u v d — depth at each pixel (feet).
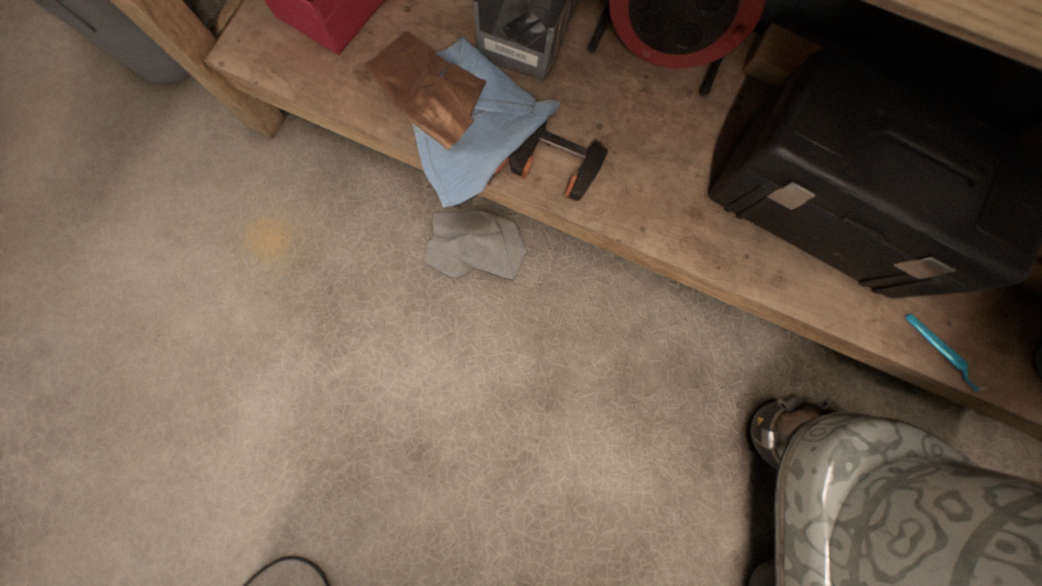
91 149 3.166
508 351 2.961
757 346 3.005
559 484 2.809
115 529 2.703
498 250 3.004
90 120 3.208
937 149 1.699
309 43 2.459
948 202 1.726
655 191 2.338
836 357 3.002
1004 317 2.250
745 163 1.942
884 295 2.248
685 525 2.780
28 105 3.219
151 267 3.014
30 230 3.044
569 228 2.476
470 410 2.883
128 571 2.661
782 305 2.236
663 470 2.839
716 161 2.378
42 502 2.722
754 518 2.797
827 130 1.766
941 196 1.730
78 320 2.936
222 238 3.064
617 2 2.095
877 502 1.880
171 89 3.269
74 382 2.860
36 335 2.911
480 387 2.912
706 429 2.893
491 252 3.010
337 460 2.806
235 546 2.700
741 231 2.306
